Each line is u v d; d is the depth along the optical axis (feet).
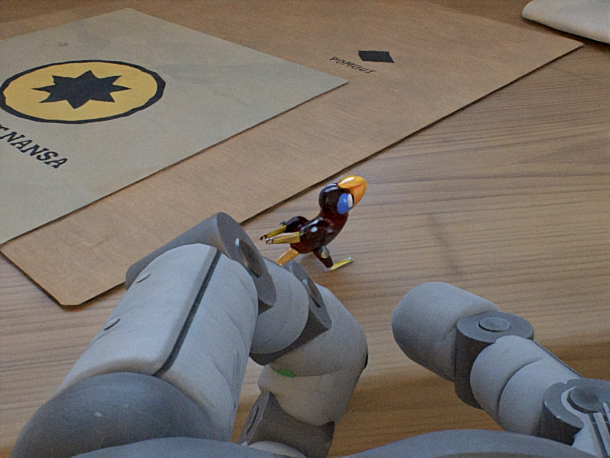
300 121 1.143
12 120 1.088
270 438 0.476
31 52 1.333
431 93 1.264
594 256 0.867
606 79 1.380
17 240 0.828
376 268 0.825
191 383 0.230
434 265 0.835
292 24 1.562
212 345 0.258
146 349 0.233
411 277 0.814
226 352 0.264
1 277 0.778
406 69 1.363
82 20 1.502
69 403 0.203
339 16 1.628
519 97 1.282
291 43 1.457
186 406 0.218
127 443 0.193
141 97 1.183
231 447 0.182
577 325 0.756
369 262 0.834
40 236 0.837
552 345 0.734
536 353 0.448
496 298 0.789
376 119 1.159
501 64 1.405
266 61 1.352
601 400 0.388
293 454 0.469
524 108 1.241
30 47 1.355
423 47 1.475
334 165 1.016
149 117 1.120
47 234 0.842
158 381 0.220
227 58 1.356
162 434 0.198
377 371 0.685
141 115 1.124
